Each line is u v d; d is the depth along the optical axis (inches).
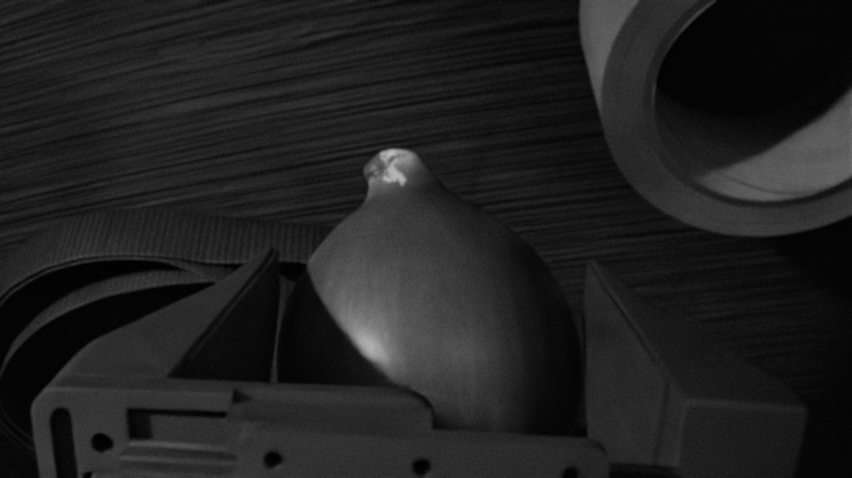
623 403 6.92
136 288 14.61
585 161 13.14
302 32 11.89
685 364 6.08
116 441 5.99
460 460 5.21
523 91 12.31
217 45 12.14
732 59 11.43
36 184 14.29
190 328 6.76
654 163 10.94
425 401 5.71
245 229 14.44
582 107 12.40
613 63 9.90
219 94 12.78
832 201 10.99
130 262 14.99
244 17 11.76
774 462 5.67
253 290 7.75
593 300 7.93
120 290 14.71
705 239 14.04
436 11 11.46
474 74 12.17
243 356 7.61
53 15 11.86
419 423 5.47
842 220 13.33
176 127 13.29
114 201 14.49
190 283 14.43
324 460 5.33
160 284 14.51
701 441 5.69
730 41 11.21
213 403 5.78
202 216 14.50
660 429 6.04
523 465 5.17
